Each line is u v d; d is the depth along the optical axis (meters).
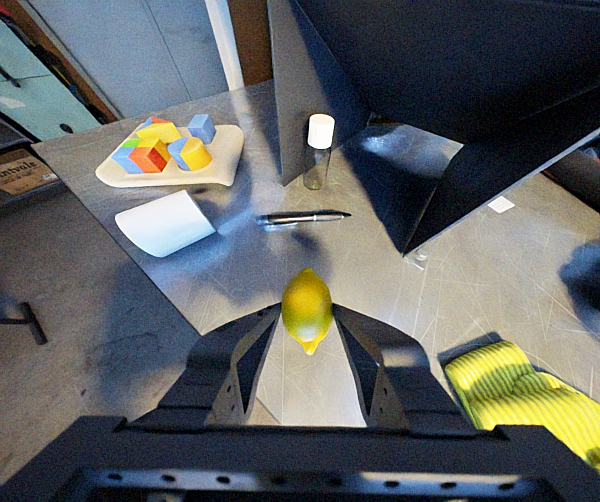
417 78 0.147
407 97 0.195
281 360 0.133
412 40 0.107
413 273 0.183
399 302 0.165
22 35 1.040
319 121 0.171
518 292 0.180
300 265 0.178
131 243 0.178
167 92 1.925
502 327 0.159
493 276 0.188
